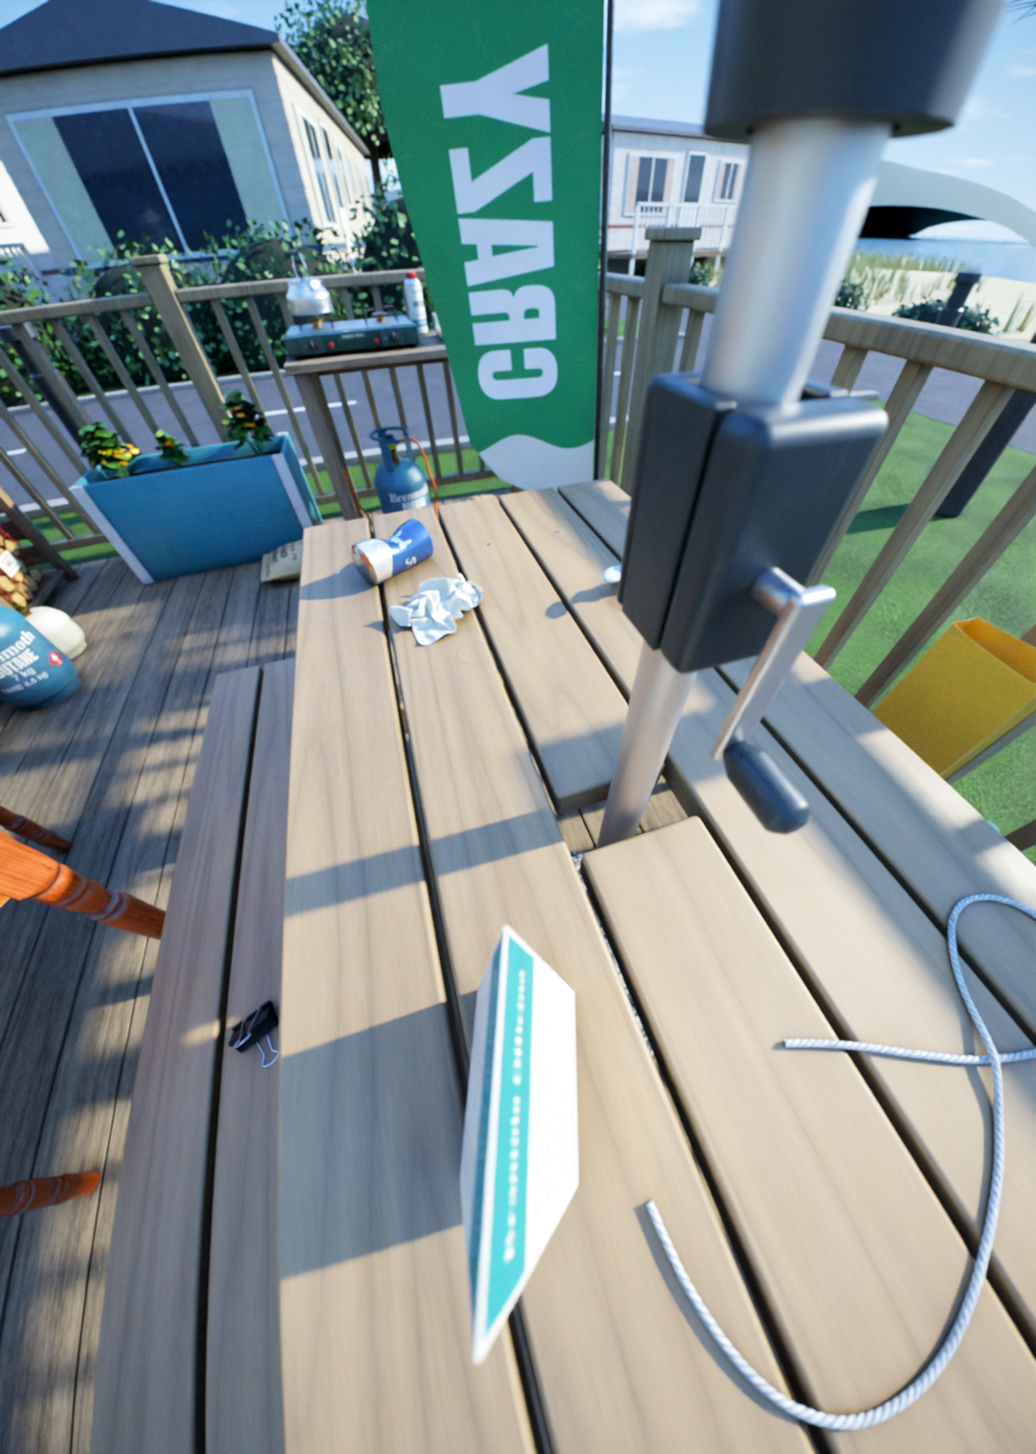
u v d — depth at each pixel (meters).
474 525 0.792
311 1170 0.250
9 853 0.499
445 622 0.596
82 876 0.600
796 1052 0.283
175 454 1.880
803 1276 0.216
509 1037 0.147
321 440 1.695
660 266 1.076
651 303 1.148
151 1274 0.389
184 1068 0.504
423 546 0.678
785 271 0.121
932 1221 0.227
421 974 0.321
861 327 0.691
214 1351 0.357
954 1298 0.206
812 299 0.125
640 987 0.313
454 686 0.520
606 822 0.427
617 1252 0.226
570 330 0.921
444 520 0.809
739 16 0.090
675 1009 0.303
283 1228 0.233
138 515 1.850
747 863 0.371
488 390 1.012
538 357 0.958
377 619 0.611
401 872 0.373
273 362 1.882
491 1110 0.125
